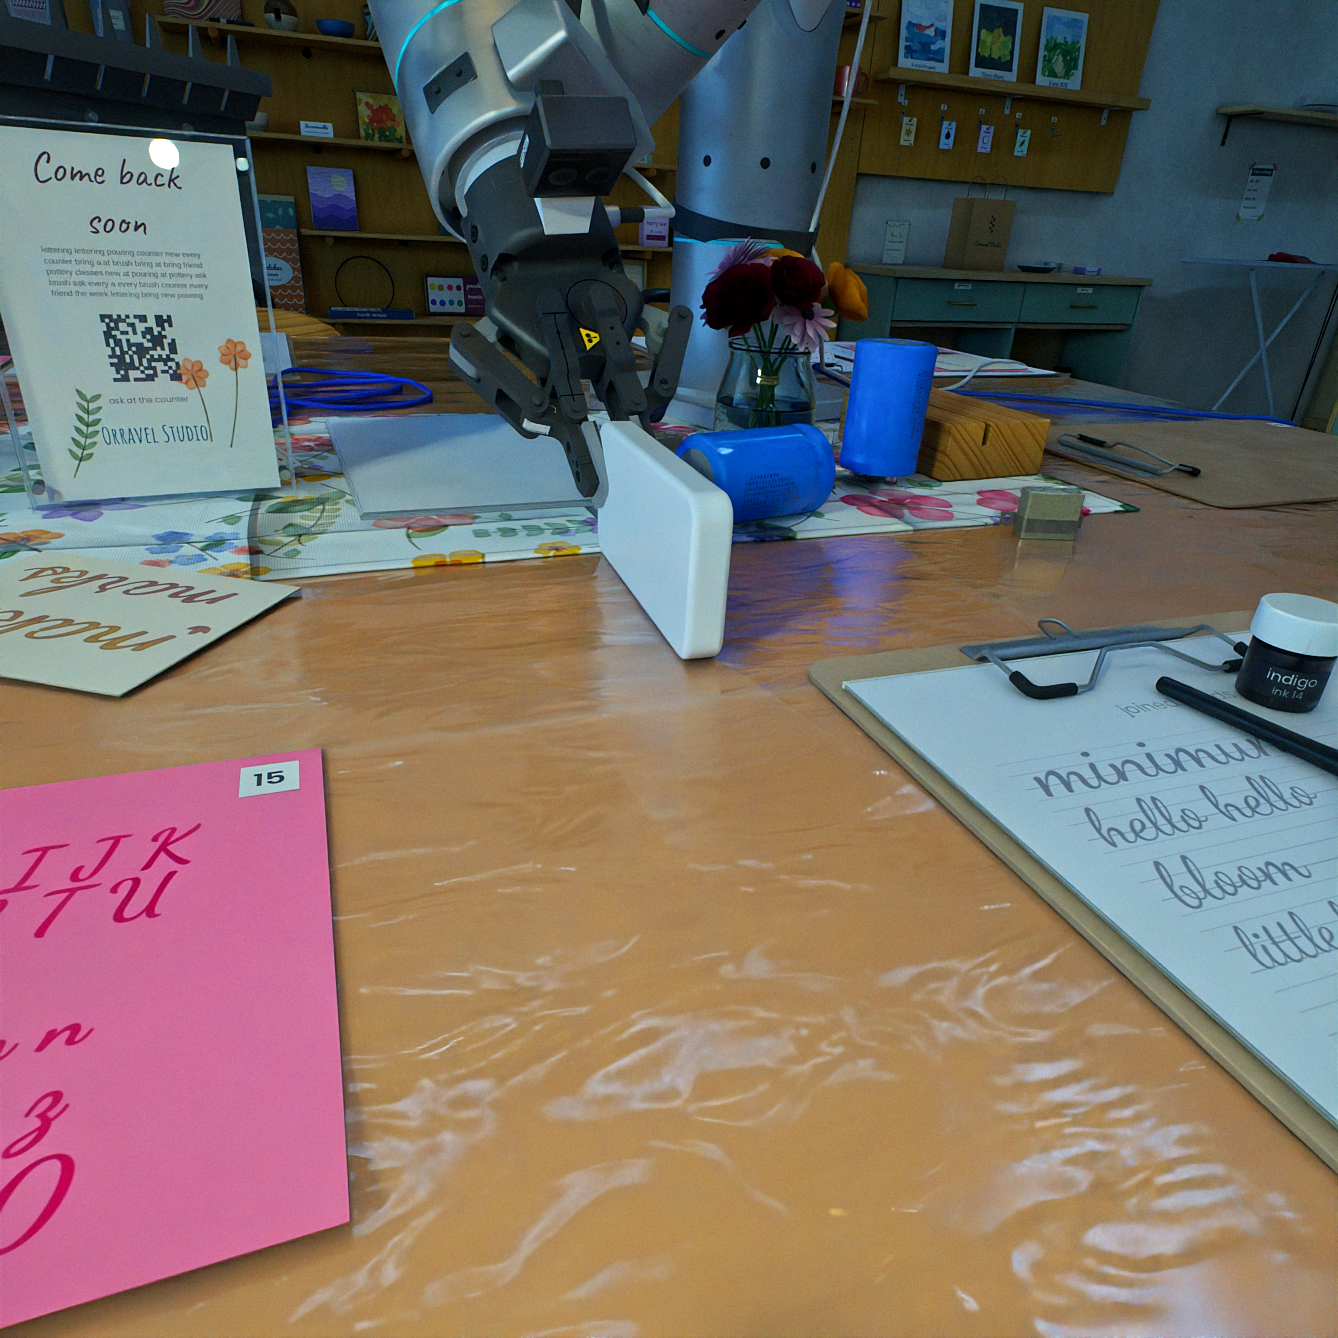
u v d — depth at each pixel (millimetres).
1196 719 323
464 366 445
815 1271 151
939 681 340
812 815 268
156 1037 184
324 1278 146
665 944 217
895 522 537
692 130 731
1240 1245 159
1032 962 218
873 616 409
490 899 228
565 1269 149
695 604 339
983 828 261
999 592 445
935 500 588
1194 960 214
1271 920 228
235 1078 177
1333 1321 149
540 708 317
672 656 361
